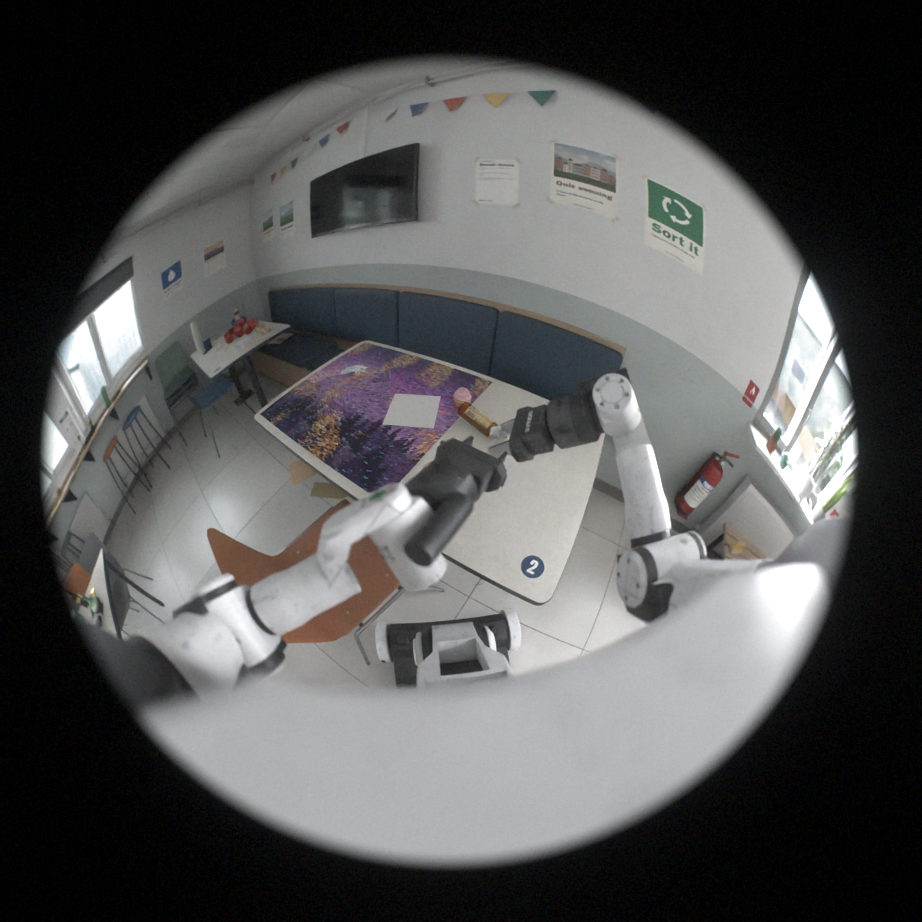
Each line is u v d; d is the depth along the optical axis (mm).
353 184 862
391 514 281
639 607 238
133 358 979
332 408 926
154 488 1432
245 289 2003
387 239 1198
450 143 558
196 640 106
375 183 836
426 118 385
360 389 998
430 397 963
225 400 2234
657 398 1039
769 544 676
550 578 568
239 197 926
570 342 1105
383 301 1494
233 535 1314
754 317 366
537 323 1138
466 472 379
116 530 948
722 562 155
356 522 267
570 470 774
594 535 1420
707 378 783
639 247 624
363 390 994
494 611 1167
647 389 1049
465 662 481
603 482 1562
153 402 1479
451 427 874
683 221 350
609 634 1034
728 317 512
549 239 839
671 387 954
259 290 2153
